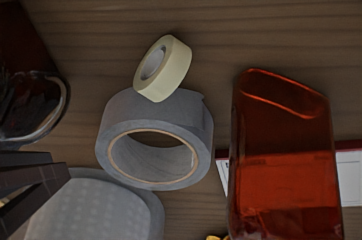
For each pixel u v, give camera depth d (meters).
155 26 0.489
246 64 0.512
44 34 0.508
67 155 0.637
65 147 0.626
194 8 0.471
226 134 0.585
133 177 0.578
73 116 0.587
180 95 0.534
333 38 0.481
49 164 0.312
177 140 0.600
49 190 0.311
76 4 0.480
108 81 0.544
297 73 0.514
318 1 0.455
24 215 0.298
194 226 0.723
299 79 0.519
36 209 0.304
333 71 0.508
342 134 0.569
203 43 0.498
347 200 0.630
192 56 0.511
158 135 0.596
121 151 0.582
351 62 0.498
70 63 0.531
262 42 0.491
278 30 0.480
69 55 0.524
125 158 0.584
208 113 0.557
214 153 0.610
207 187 0.657
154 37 0.498
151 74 0.474
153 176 0.586
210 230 0.726
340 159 0.579
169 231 0.737
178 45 0.470
